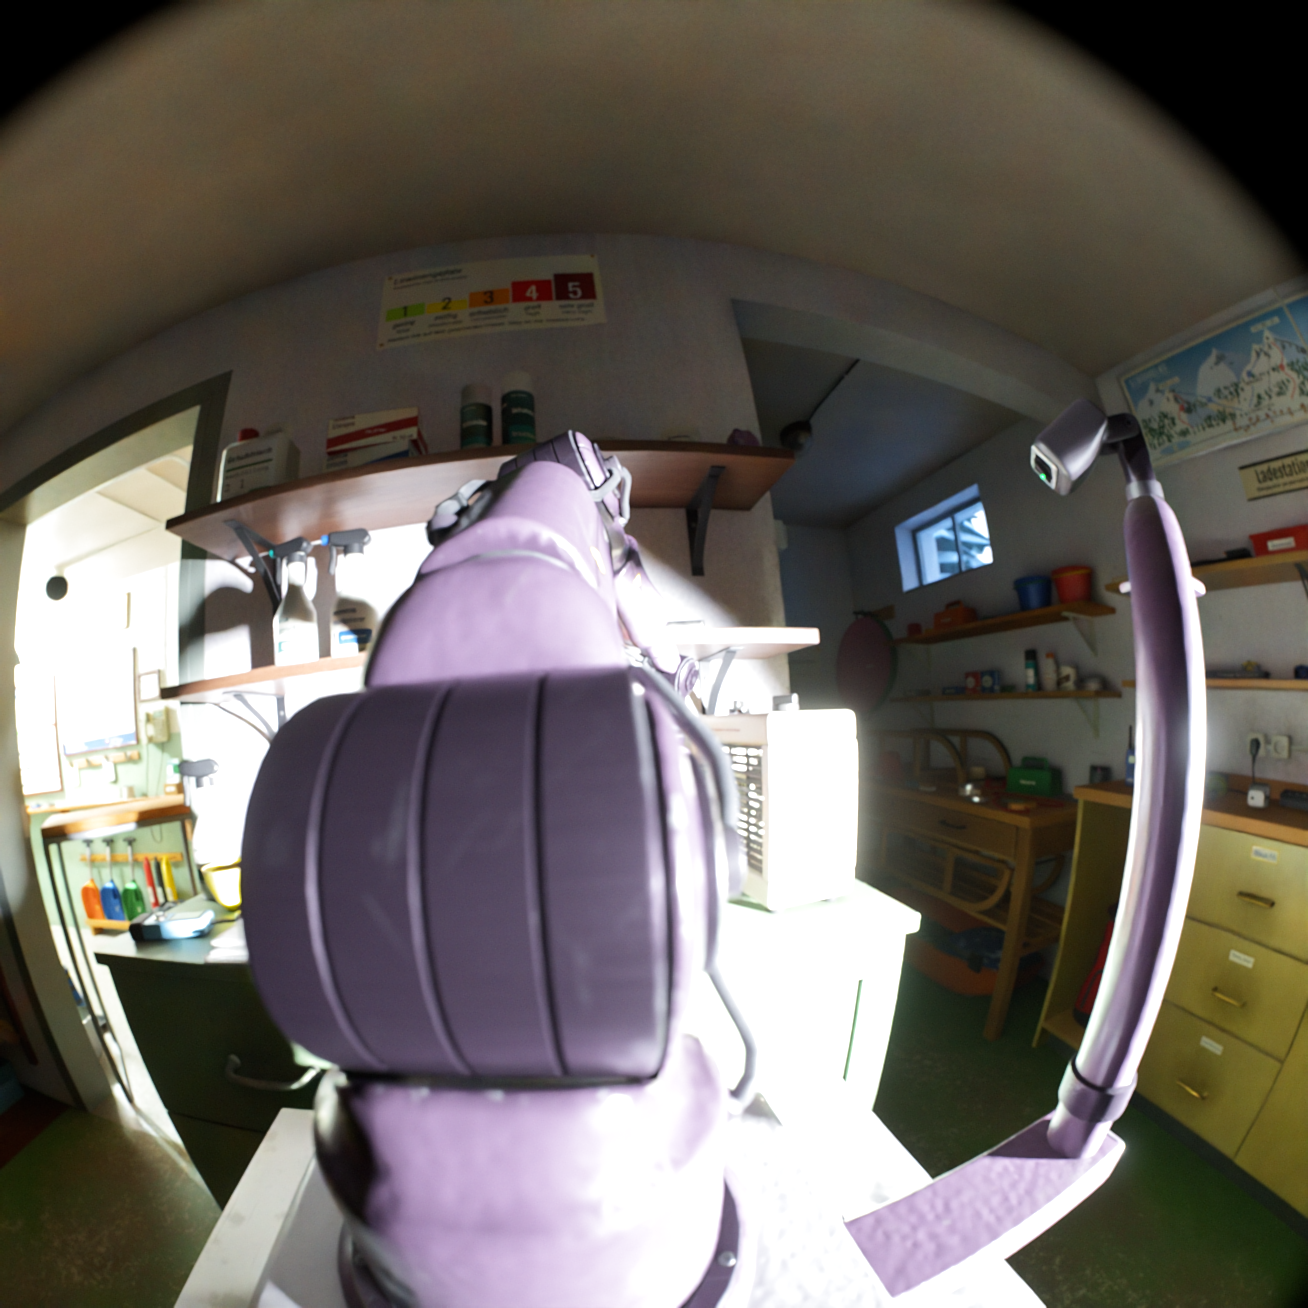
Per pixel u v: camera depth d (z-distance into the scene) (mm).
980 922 1853
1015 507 1472
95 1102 1018
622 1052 71
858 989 552
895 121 289
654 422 848
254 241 568
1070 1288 382
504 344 808
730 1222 112
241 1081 474
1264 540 405
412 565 862
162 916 554
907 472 1959
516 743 72
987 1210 104
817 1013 552
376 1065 76
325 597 859
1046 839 1207
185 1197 806
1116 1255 381
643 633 464
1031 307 685
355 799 68
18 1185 553
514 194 626
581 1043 69
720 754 114
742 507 860
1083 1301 334
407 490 706
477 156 501
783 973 533
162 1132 1015
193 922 557
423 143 439
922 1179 262
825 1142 329
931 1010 1554
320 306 758
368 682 107
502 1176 69
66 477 773
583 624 106
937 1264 92
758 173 539
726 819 107
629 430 848
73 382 700
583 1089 76
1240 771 685
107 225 299
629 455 662
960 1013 1486
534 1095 74
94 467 801
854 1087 565
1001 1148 129
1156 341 508
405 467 635
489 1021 67
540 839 66
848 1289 94
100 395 725
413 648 105
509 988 65
